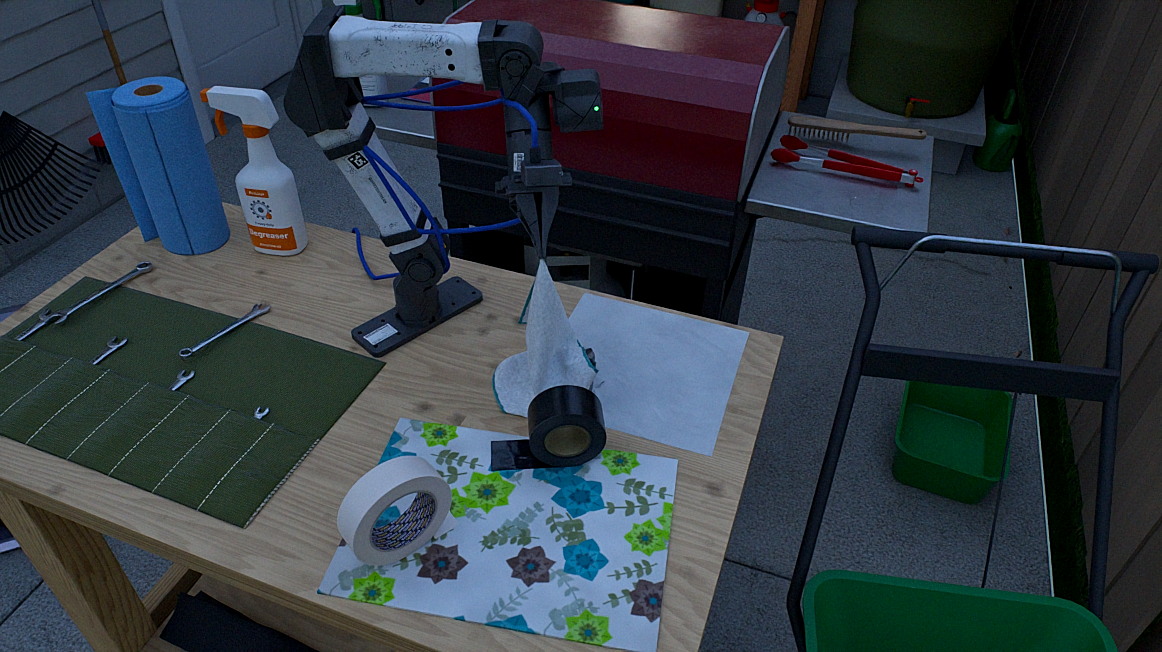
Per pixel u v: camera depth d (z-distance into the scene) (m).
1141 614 1.549
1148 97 2.199
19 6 2.564
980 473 2.103
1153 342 1.815
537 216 1.011
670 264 1.589
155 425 1.040
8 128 2.569
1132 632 1.570
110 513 0.940
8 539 1.862
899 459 2.037
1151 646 1.600
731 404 1.092
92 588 1.318
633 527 0.932
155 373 1.122
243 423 1.041
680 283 2.169
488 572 0.884
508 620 0.840
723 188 1.449
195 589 1.557
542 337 1.014
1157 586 1.516
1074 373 1.137
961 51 2.980
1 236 2.604
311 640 1.480
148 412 1.053
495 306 1.248
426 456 1.010
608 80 1.428
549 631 0.831
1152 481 1.631
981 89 3.225
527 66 0.930
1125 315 1.138
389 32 0.934
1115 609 1.662
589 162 1.517
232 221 1.423
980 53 3.010
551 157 1.003
